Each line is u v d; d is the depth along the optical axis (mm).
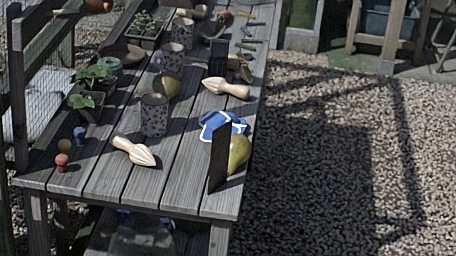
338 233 2840
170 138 1839
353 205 3029
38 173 1646
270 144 3382
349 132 3554
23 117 1589
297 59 4251
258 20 2596
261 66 2261
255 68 2244
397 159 3383
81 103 1803
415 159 3405
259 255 2701
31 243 1754
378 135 3556
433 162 3382
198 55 2288
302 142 3435
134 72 2143
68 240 2503
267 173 3176
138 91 2042
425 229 2917
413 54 4333
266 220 2884
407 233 2882
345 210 2994
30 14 1470
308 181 3146
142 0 2669
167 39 2375
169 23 2524
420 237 2874
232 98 2058
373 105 3827
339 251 2746
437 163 3381
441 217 3008
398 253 2769
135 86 2077
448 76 4269
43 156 1710
